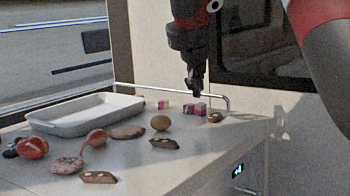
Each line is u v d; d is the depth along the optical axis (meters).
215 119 1.003
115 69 1.534
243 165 0.930
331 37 0.327
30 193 0.684
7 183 0.728
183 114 1.094
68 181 0.721
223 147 0.839
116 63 1.521
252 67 2.003
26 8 3.447
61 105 1.137
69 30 3.787
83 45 3.921
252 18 6.901
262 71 2.099
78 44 3.872
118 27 1.461
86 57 3.951
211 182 0.814
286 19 2.586
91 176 0.705
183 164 0.765
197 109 1.066
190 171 0.733
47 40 3.591
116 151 0.852
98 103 1.239
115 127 1.016
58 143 0.923
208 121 1.020
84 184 0.706
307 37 0.351
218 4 0.839
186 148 0.846
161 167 0.758
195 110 1.073
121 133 0.934
